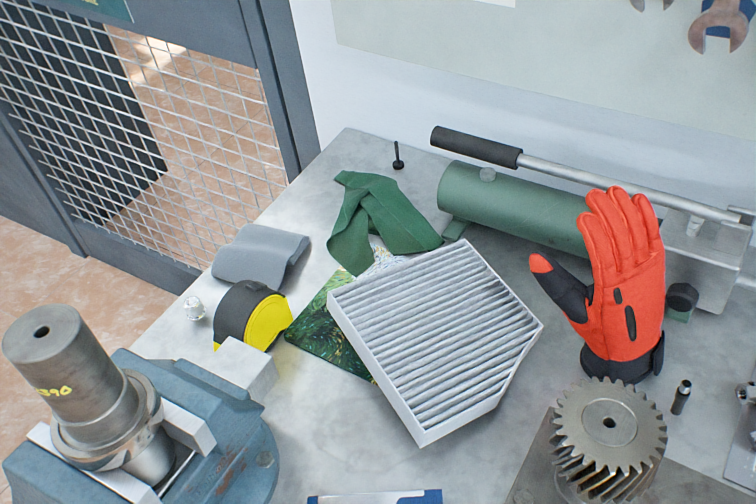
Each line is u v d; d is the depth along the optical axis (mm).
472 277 820
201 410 587
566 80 826
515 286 859
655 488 655
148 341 851
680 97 769
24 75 1920
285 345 828
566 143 916
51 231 2245
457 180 888
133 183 2360
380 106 1050
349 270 894
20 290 2142
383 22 910
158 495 617
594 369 748
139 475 588
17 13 1856
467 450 717
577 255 850
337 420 753
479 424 736
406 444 727
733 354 770
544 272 700
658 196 762
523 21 804
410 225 934
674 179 870
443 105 982
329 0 963
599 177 789
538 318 823
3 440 1795
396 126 1061
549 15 782
